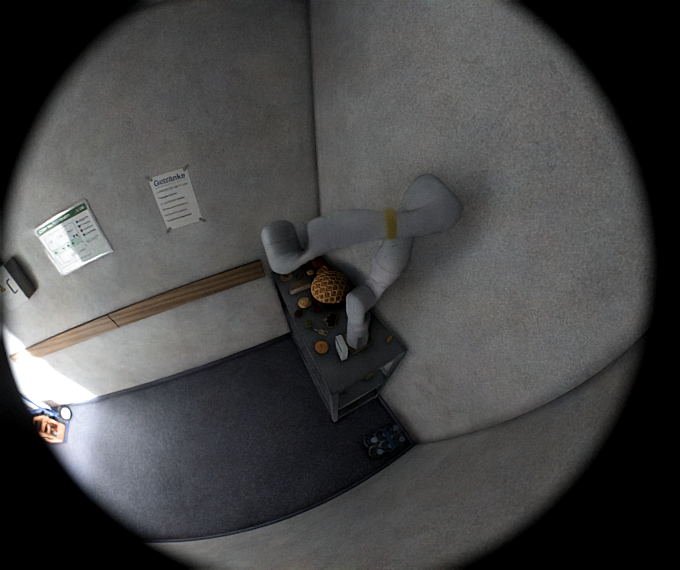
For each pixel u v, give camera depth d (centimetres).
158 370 126.6
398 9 25.5
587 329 18.6
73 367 76.1
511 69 17.0
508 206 30.5
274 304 151.6
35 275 42.5
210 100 61.8
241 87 64.4
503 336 38.4
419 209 29.4
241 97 67.3
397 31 30.5
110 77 31.4
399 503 35.1
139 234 76.0
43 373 56.0
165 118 56.2
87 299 70.5
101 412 93.0
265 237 33.3
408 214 29.8
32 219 33.5
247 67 59.6
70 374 75.5
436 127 38.2
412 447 95.5
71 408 80.4
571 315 21.9
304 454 101.2
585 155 13.4
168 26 31.2
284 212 113.5
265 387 142.2
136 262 81.5
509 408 37.0
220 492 73.3
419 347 73.6
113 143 48.4
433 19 21.6
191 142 68.5
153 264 87.9
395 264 44.9
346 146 74.8
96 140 42.6
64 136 31.0
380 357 77.9
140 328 100.7
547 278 26.2
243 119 74.0
